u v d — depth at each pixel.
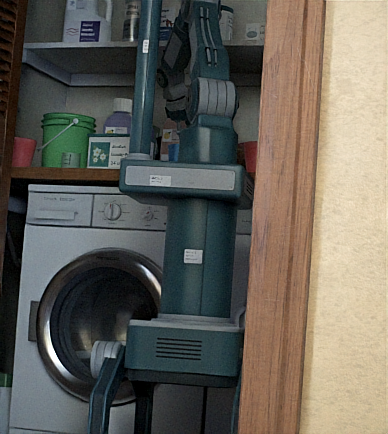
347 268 1.347
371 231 1.343
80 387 3.299
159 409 3.270
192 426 3.235
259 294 1.362
